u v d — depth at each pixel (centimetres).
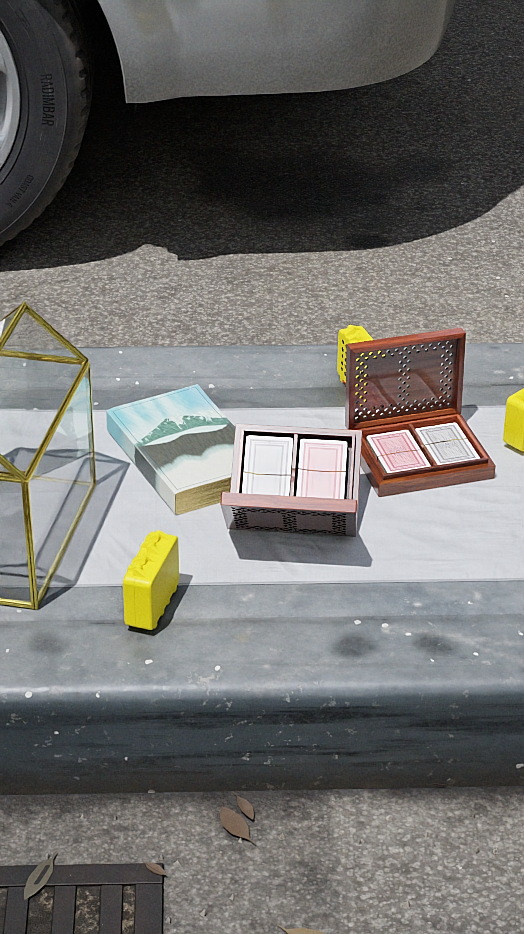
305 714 200.8
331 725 202.3
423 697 200.7
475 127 355.7
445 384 239.2
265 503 209.6
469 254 312.8
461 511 226.1
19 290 301.1
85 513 225.1
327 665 202.6
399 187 333.7
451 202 328.9
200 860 198.3
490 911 192.7
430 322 293.7
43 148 290.8
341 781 206.8
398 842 200.7
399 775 206.6
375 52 285.8
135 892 193.9
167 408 238.2
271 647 205.0
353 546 220.1
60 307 296.6
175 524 223.4
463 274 306.9
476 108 363.2
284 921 191.4
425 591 213.2
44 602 210.9
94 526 222.9
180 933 189.9
